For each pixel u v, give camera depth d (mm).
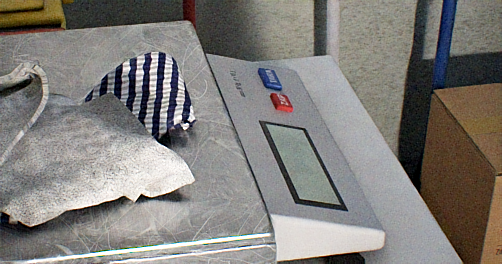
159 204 658
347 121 870
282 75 881
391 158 820
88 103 752
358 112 883
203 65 823
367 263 705
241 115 790
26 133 693
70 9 1931
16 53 843
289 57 2068
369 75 2124
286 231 681
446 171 1842
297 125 803
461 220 1798
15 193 644
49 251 616
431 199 1933
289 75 886
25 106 725
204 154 709
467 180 1757
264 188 702
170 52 843
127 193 652
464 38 2120
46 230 634
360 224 696
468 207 1763
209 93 783
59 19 1269
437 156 1876
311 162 753
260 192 698
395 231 736
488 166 1672
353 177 754
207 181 680
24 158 673
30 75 754
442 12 1823
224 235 631
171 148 716
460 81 2172
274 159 743
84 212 650
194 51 845
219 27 2006
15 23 1261
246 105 809
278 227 678
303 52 2068
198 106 766
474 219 1744
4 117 710
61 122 700
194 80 801
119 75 777
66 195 638
